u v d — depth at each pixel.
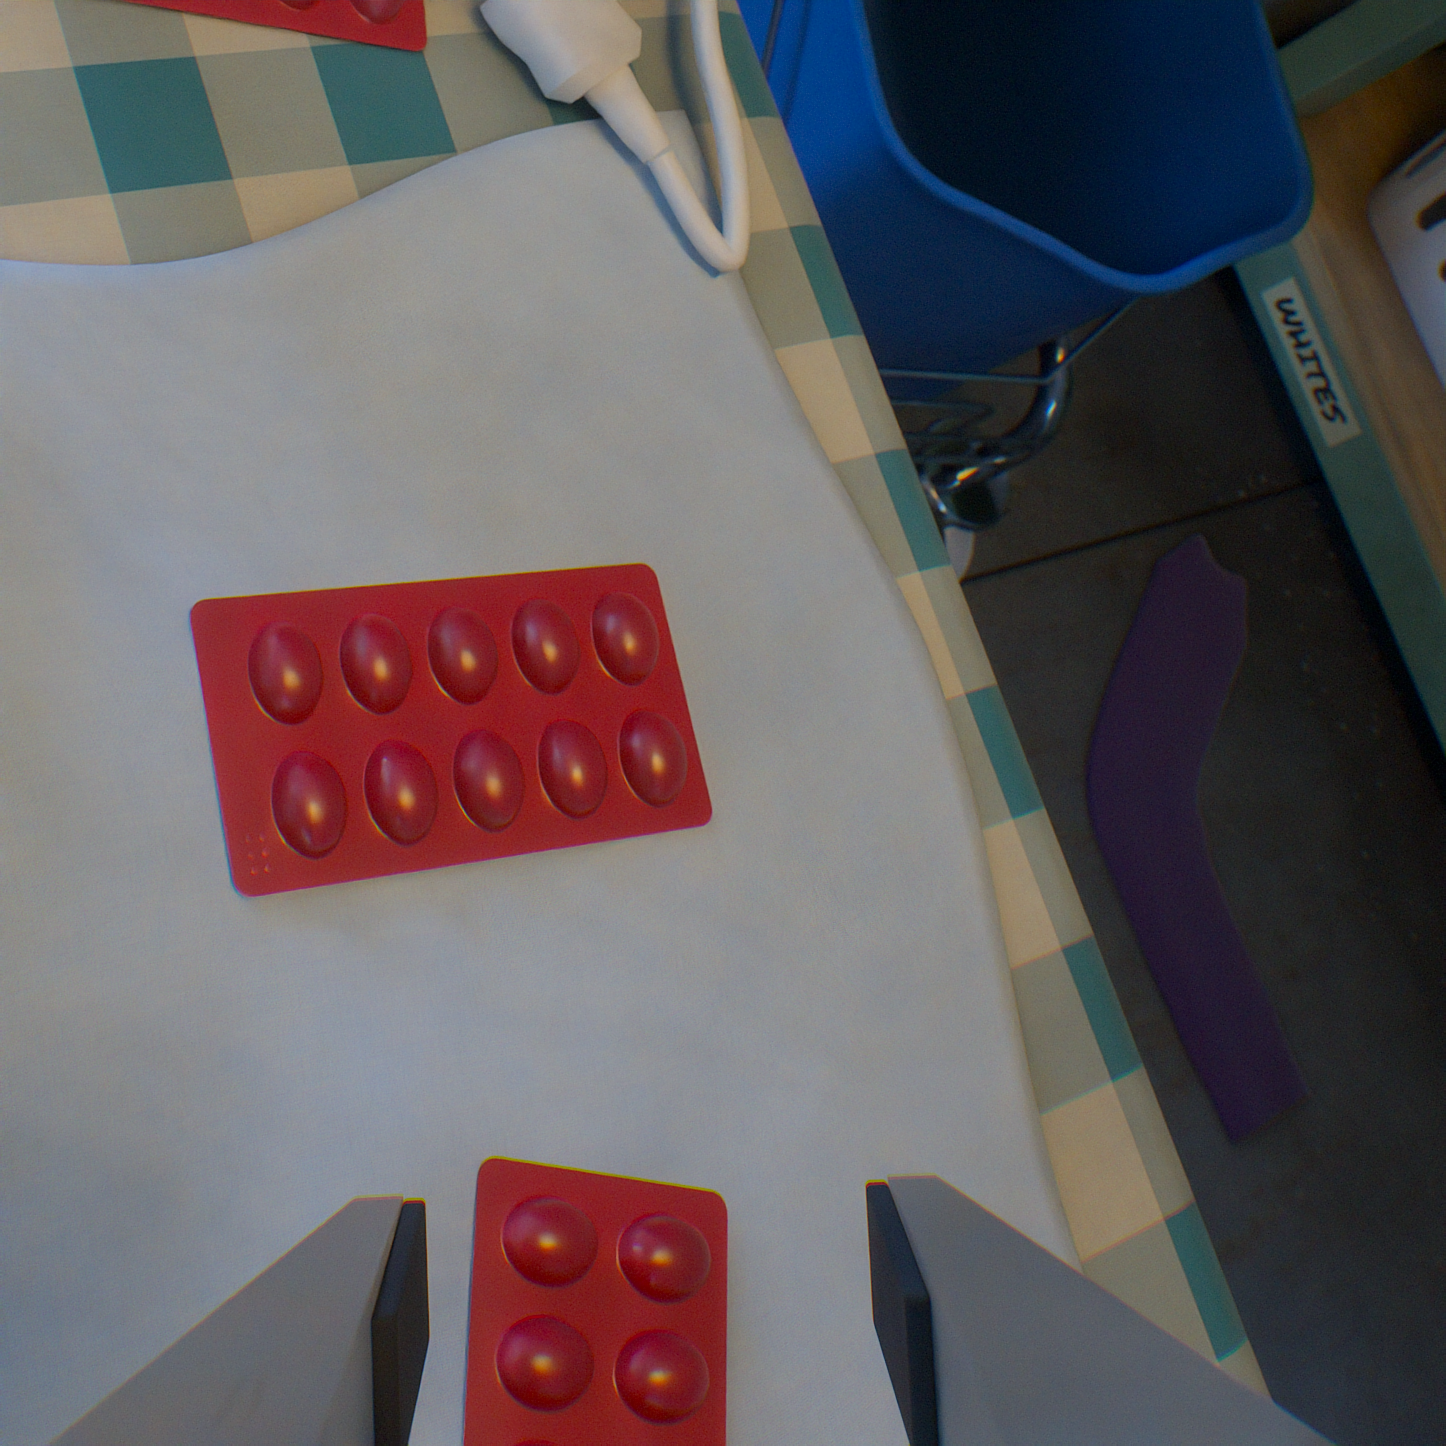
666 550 0.491
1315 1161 1.659
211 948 0.409
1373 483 1.859
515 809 0.442
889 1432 0.435
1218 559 1.855
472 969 0.432
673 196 0.521
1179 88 1.507
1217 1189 1.608
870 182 1.294
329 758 0.432
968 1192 0.463
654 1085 0.440
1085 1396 0.170
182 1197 0.390
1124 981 1.642
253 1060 0.405
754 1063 0.452
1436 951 1.798
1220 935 1.694
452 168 0.504
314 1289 0.203
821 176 1.315
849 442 0.529
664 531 0.493
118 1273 0.379
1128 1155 0.487
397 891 0.431
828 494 0.517
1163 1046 1.635
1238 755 1.781
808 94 1.327
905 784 0.496
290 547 0.449
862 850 0.484
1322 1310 1.610
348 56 0.504
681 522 0.496
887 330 1.405
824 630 0.502
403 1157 0.410
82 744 0.412
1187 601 1.813
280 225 0.478
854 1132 0.457
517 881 0.444
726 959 0.459
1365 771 1.839
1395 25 1.817
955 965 0.483
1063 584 1.765
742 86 0.557
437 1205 0.410
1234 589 1.845
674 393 0.508
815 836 0.480
